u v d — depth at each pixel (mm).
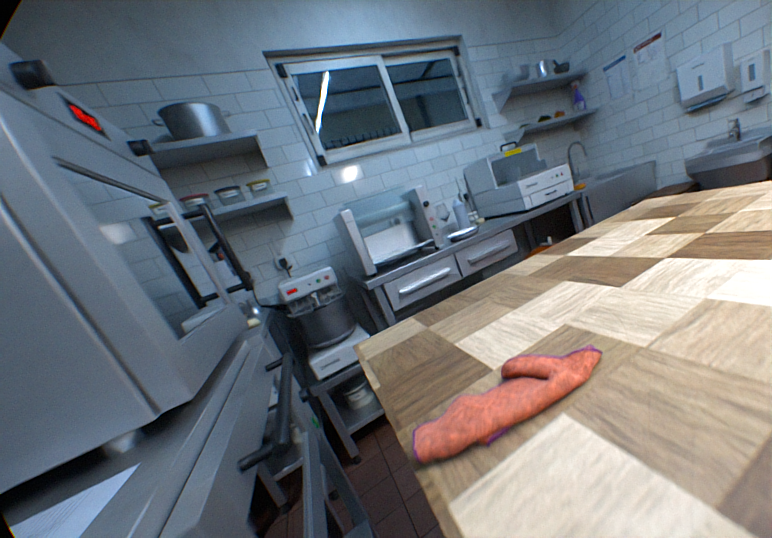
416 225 1953
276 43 1937
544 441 360
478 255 1882
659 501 266
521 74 2512
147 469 395
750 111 2096
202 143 1572
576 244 1093
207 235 1829
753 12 1926
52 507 385
